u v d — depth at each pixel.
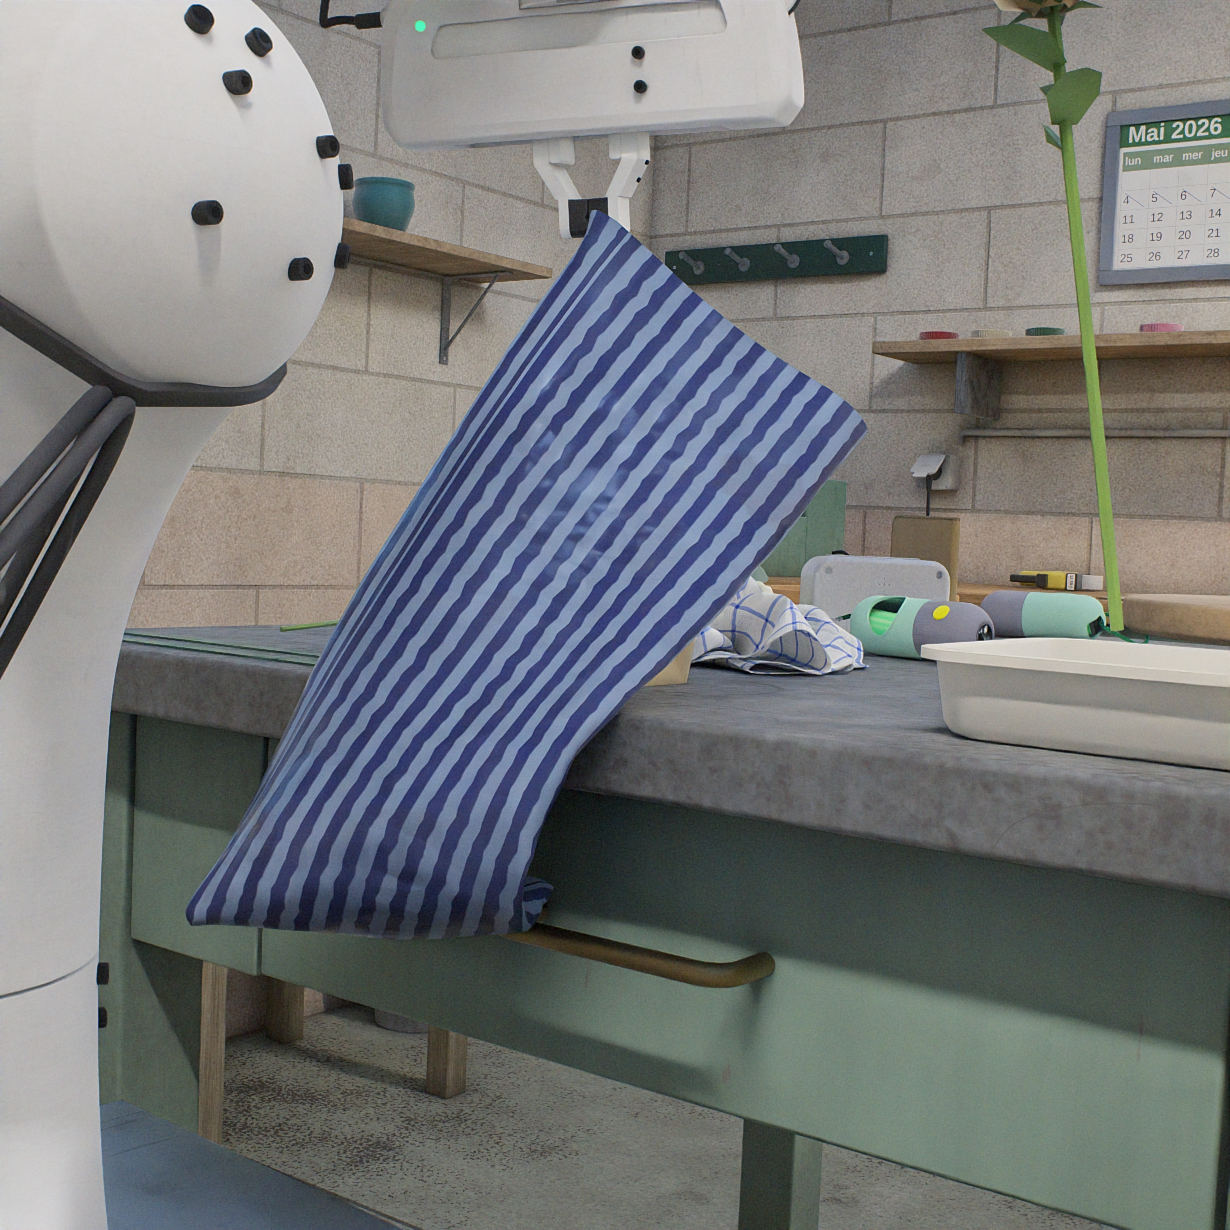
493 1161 2.471
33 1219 0.386
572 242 3.631
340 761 0.683
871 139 3.507
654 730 0.651
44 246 0.324
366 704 0.694
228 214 0.338
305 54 2.971
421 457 3.290
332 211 0.371
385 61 0.765
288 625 1.099
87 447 0.317
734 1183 2.429
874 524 3.516
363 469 3.163
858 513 3.539
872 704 0.747
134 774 0.912
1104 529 0.654
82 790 0.410
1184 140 3.096
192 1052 0.958
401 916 0.673
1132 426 3.173
